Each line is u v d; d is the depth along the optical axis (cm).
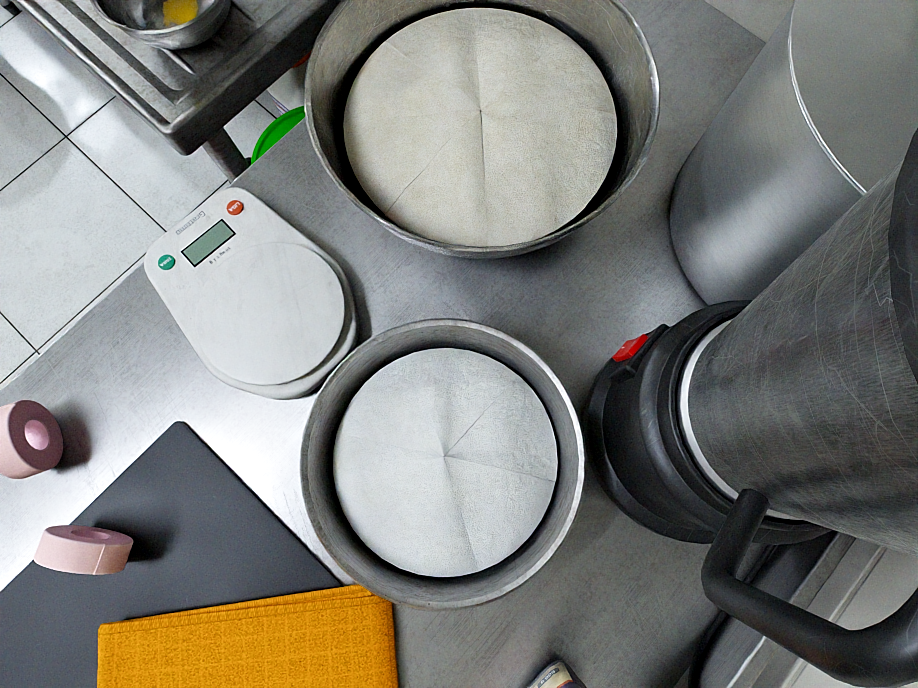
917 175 15.2
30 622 51.3
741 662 45.0
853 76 36.3
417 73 57.6
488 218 54.0
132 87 66.0
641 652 51.1
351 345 55.7
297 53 70.4
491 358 52.9
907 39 36.4
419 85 56.7
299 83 138.0
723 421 30.8
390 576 47.8
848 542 46.7
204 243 58.0
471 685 50.5
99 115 164.9
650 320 58.6
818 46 37.2
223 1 63.7
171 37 62.7
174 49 66.0
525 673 50.7
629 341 49.6
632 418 42.1
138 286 59.5
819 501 24.7
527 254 60.3
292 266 56.3
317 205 61.7
